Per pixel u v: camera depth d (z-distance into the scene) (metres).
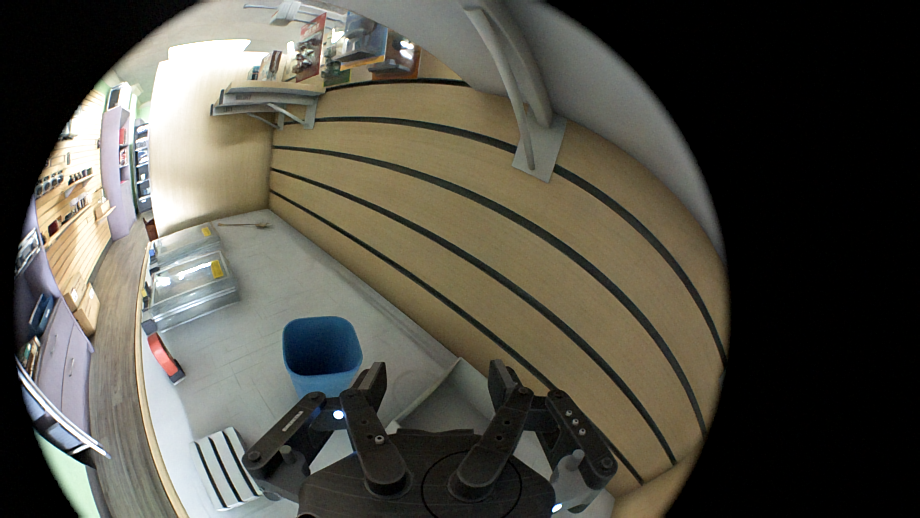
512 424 0.064
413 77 0.172
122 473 0.354
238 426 0.197
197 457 0.138
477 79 0.120
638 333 0.121
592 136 0.092
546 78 0.060
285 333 0.188
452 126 0.203
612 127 0.055
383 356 0.313
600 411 0.170
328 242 0.485
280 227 0.567
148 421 0.152
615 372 0.151
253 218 0.596
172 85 0.172
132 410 0.620
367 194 0.352
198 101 0.272
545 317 0.217
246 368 0.253
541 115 0.104
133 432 0.546
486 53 0.067
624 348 0.138
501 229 0.223
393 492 0.050
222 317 0.303
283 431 0.083
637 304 0.118
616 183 0.097
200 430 0.177
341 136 0.335
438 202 0.269
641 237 0.095
